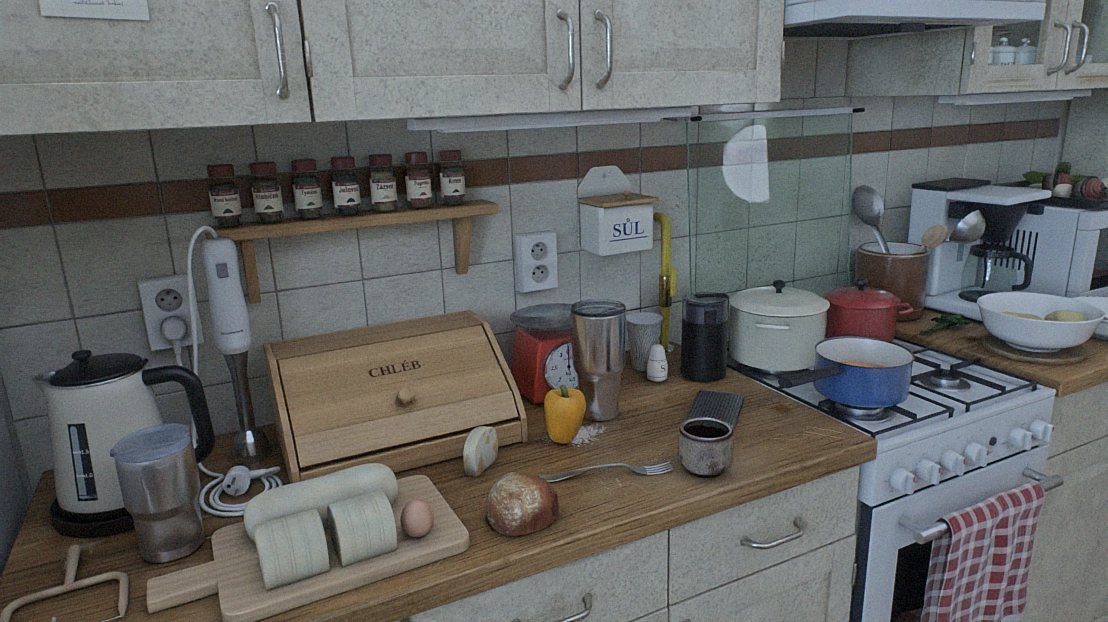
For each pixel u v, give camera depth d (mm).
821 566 1249
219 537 956
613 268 1592
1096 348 1570
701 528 1097
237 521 1024
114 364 1014
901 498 1272
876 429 1304
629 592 1062
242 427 1190
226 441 1272
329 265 1319
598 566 1024
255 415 1322
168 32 858
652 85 1162
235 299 1127
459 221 1361
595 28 1095
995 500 1299
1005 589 1340
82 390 970
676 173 1607
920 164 1948
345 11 936
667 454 1172
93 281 1160
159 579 875
